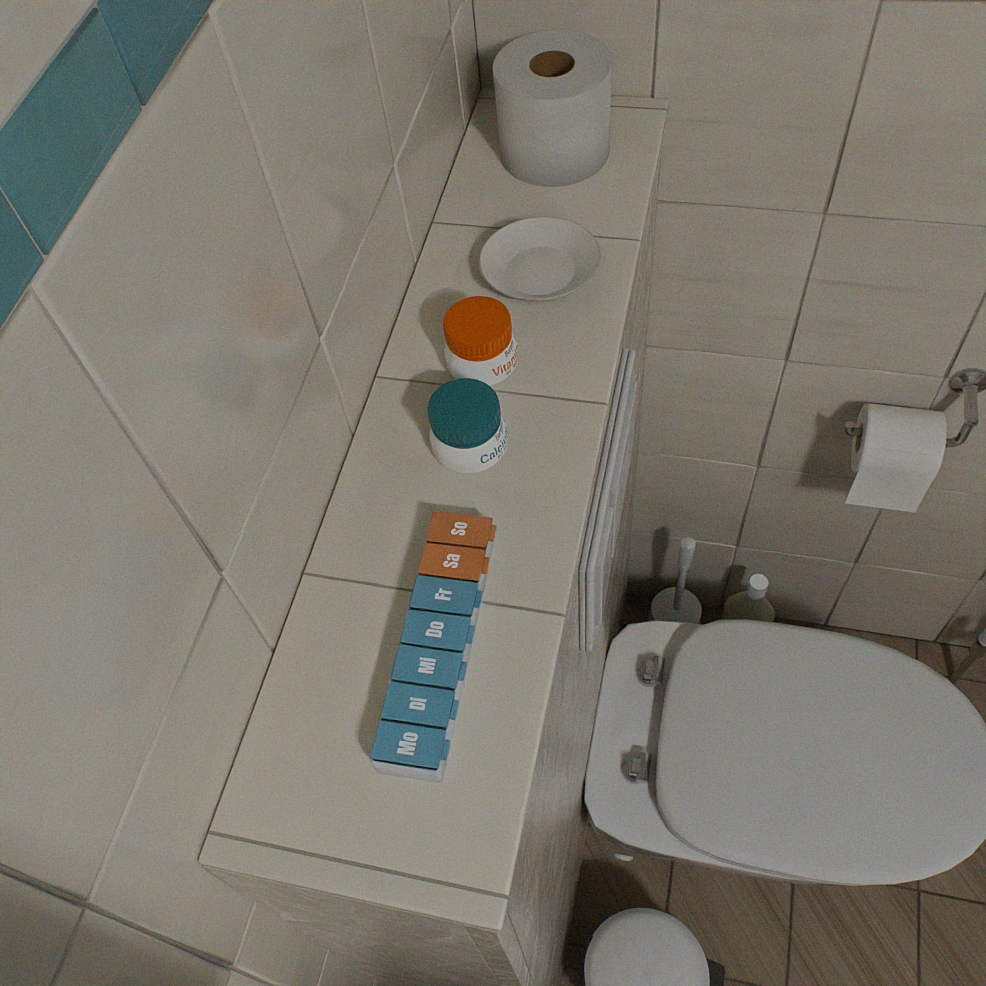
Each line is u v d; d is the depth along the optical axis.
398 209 0.848
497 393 0.824
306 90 0.630
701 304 1.261
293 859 0.628
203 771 0.626
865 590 1.771
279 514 0.687
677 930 1.407
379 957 0.909
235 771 0.663
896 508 1.349
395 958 0.884
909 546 1.622
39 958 0.476
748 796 1.300
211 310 0.550
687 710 1.372
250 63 0.553
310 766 0.661
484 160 0.991
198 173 0.516
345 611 0.723
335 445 0.778
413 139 0.859
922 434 1.254
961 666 1.776
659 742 1.361
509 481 0.774
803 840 1.265
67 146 0.410
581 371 0.829
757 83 0.986
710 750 1.337
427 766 0.626
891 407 1.287
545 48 0.921
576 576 0.796
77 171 0.419
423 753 0.631
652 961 1.374
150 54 0.458
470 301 0.811
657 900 1.668
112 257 0.452
